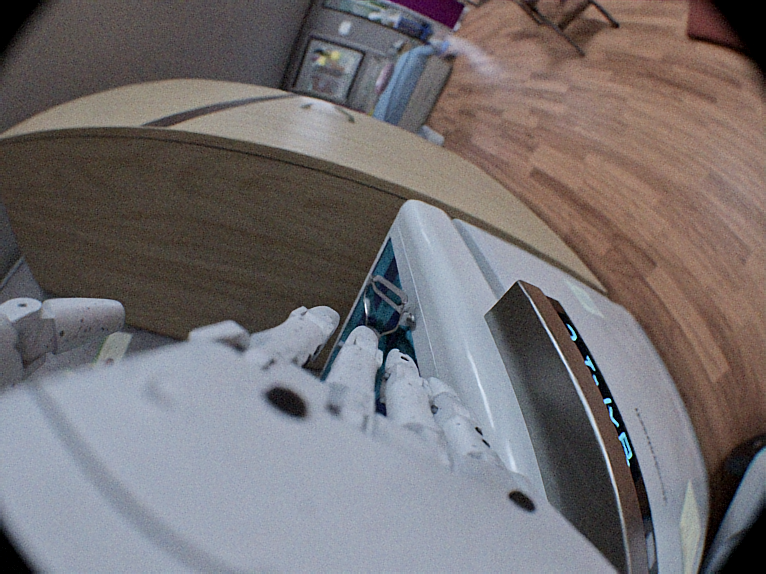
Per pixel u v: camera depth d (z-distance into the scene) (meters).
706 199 0.269
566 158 0.849
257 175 0.310
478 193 0.586
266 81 2.814
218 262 0.408
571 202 0.827
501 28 1.288
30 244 0.244
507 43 1.232
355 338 0.089
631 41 0.336
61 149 0.163
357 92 3.806
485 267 0.219
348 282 0.471
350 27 2.872
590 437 0.065
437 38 2.912
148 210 0.309
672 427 0.168
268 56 2.378
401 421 0.054
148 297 0.448
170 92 0.444
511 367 0.118
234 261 0.411
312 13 2.578
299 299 0.493
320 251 0.415
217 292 0.460
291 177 0.320
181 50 0.904
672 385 0.307
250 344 0.052
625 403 0.150
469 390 0.116
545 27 0.827
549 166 0.949
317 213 0.365
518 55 1.127
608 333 0.255
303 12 2.440
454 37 2.242
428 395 0.077
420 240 0.210
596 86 0.621
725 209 0.204
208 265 0.409
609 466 0.053
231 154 0.281
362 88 3.756
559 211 0.888
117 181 0.256
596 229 0.707
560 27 0.581
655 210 0.466
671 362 0.370
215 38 1.162
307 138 0.366
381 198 0.356
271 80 2.982
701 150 0.244
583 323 0.227
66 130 0.148
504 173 1.268
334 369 0.063
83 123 0.170
